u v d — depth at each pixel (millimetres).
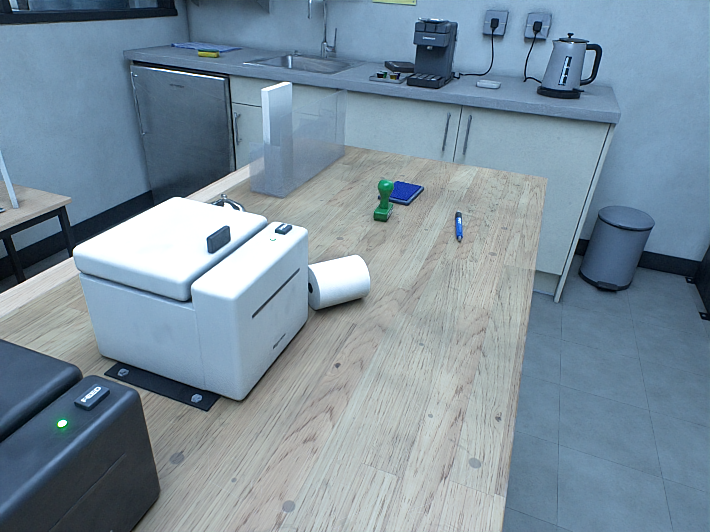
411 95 2156
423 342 650
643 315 2347
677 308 2415
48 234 2495
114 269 507
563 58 2055
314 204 1026
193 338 512
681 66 2290
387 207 977
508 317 710
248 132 2588
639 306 2412
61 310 670
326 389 567
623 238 2385
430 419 537
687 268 2674
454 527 433
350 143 2407
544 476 1544
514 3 2408
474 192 1134
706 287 2474
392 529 428
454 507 449
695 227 2574
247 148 2636
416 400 560
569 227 2211
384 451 497
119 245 527
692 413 1815
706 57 2245
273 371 588
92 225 2728
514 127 2102
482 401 564
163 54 2566
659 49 2290
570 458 1609
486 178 1221
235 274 497
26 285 717
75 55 2417
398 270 810
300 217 967
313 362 605
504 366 618
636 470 1585
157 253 517
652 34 2274
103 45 2549
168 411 528
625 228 2339
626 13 2273
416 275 799
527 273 823
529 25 2384
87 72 2497
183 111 2628
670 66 2304
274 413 532
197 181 2813
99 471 355
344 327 669
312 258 829
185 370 543
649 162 2512
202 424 515
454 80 2375
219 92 2496
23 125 2255
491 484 472
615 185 2616
